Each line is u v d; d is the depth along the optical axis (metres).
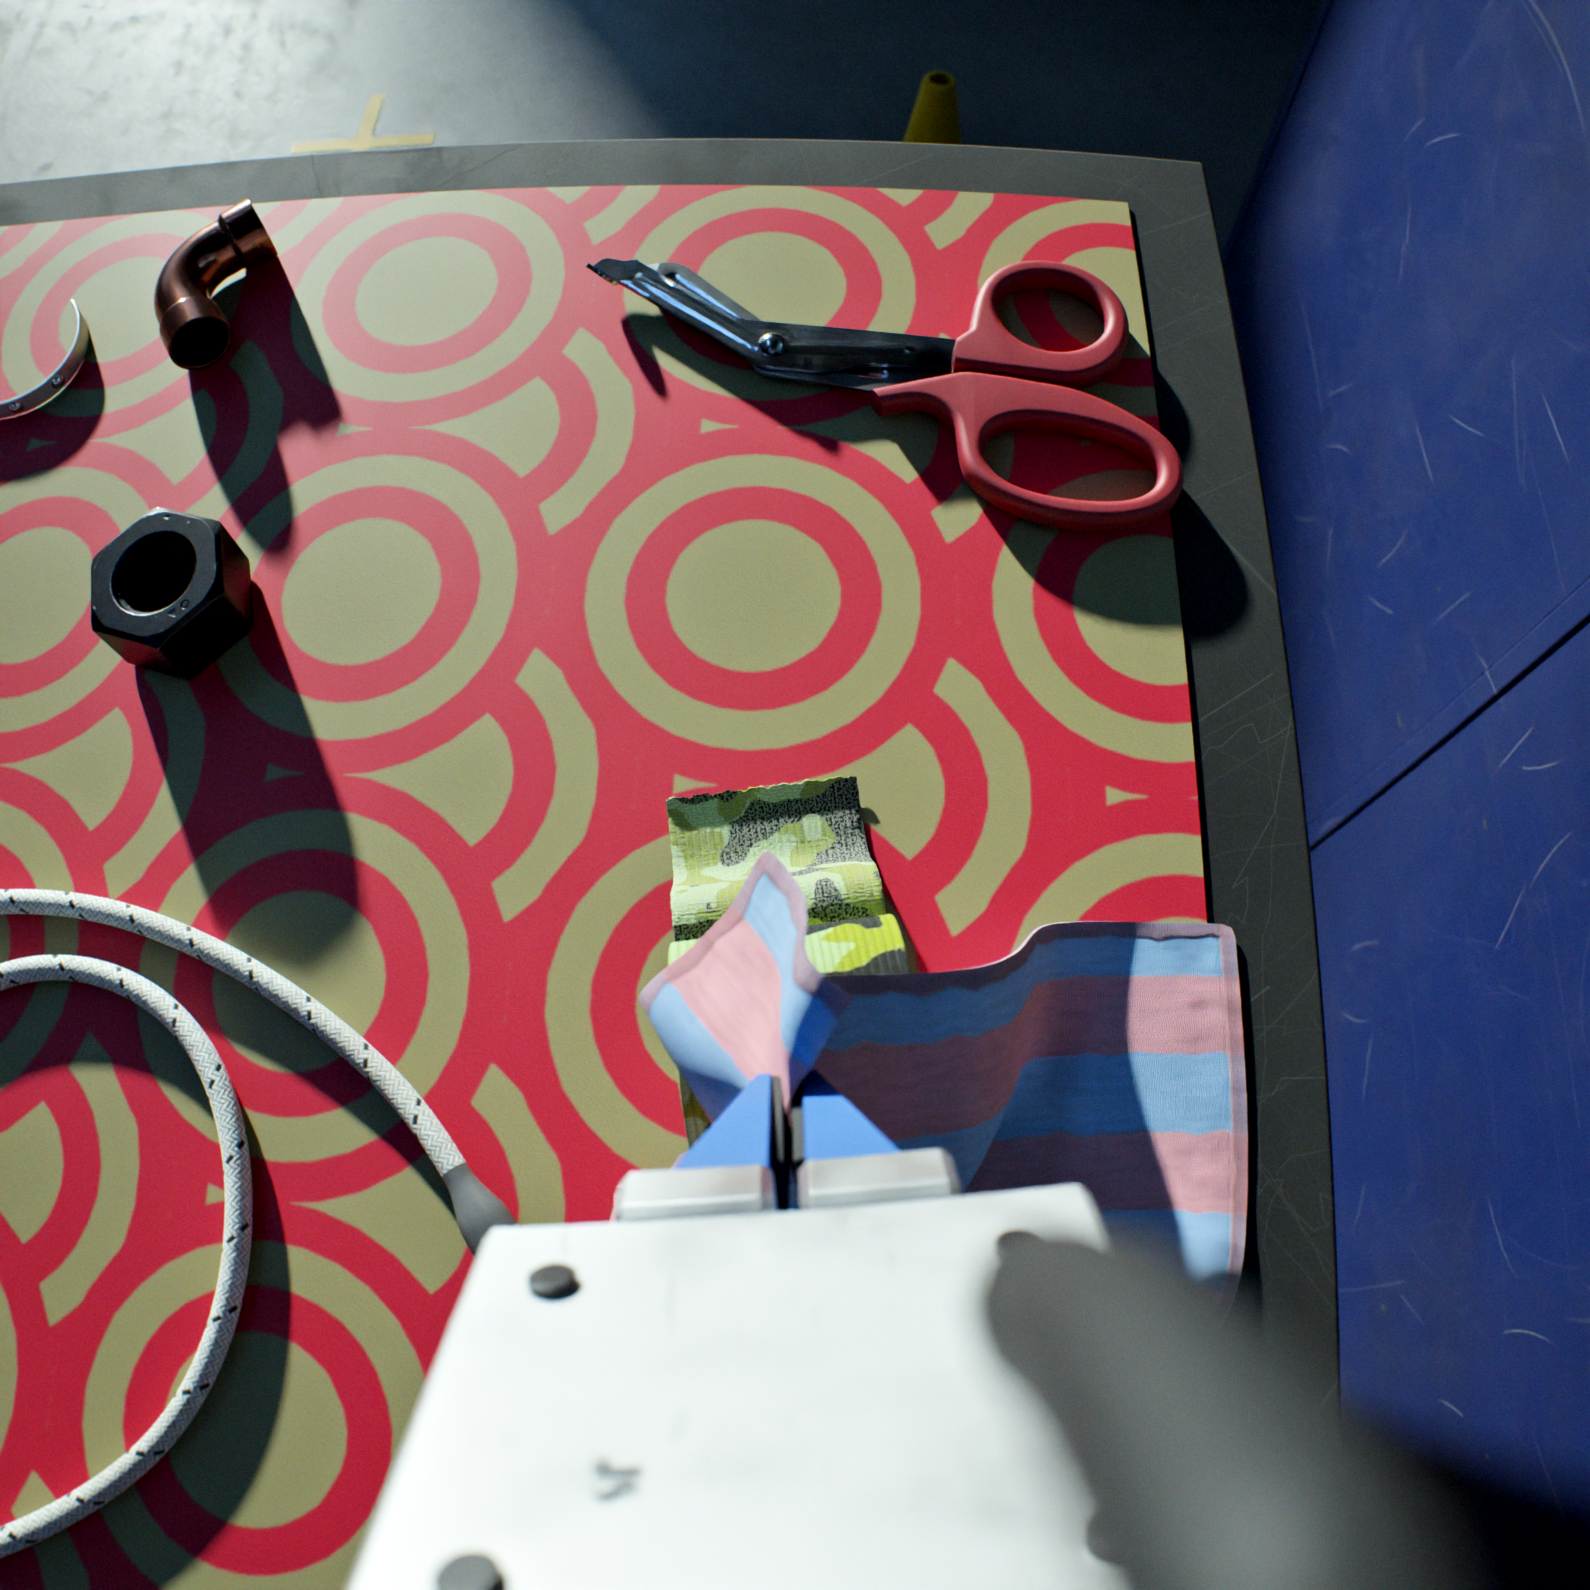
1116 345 0.367
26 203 0.410
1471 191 0.660
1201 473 0.364
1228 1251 0.284
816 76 1.684
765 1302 0.134
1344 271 0.856
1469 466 0.685
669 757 0.331
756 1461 0.108
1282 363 0.994
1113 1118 0.297
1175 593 0.348
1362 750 0.843
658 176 0.406
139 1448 0.262
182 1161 0.293
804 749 0.331
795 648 0.342
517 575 0.349
